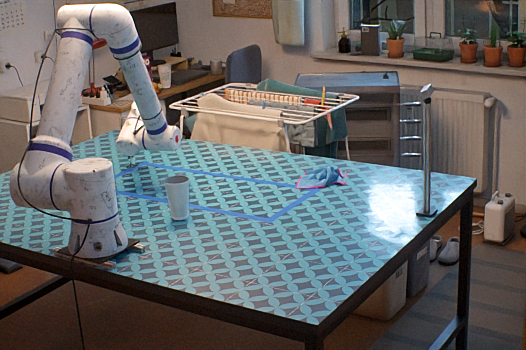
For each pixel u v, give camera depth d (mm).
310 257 2670
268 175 3455
